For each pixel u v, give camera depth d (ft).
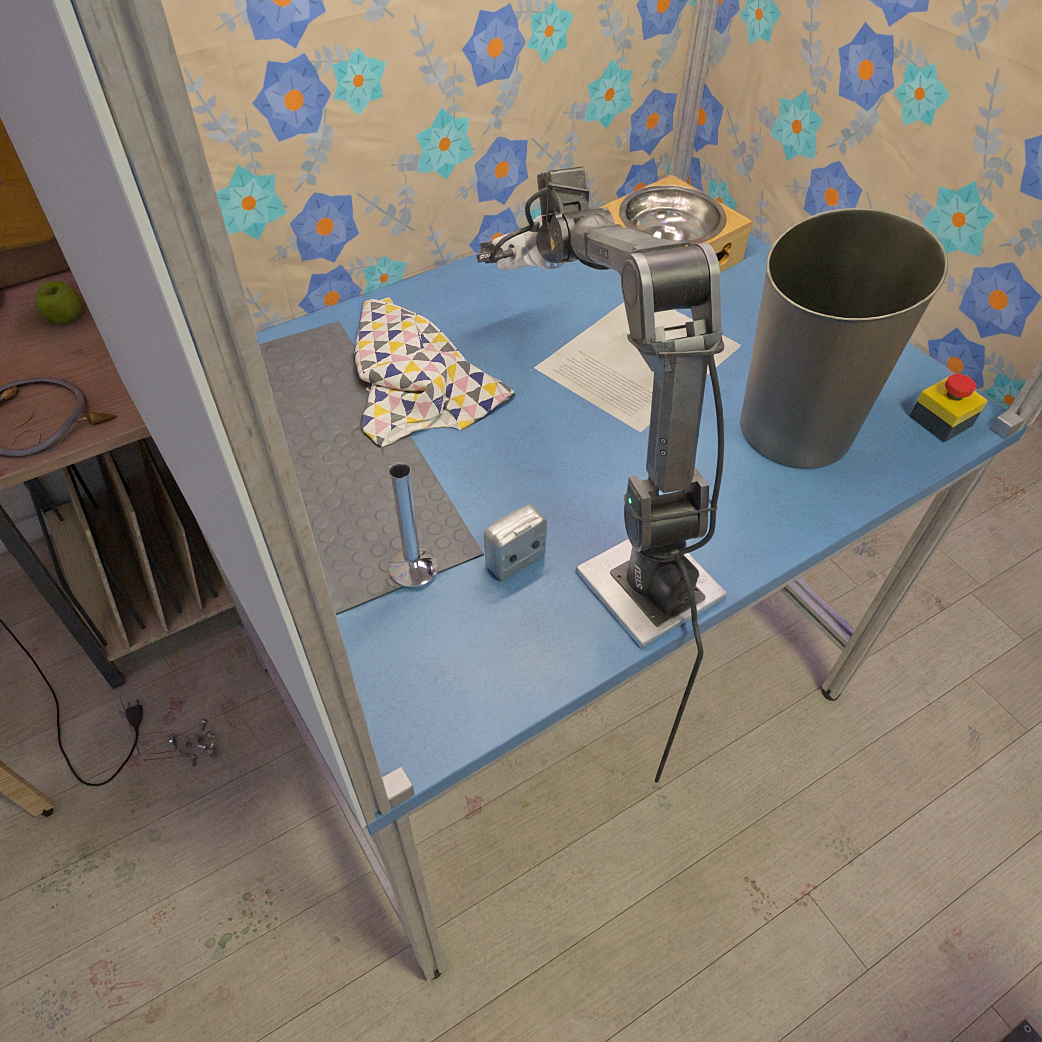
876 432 4.259
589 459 4.116
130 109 1.061
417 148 4.483
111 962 5.340
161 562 6.811
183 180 1.162
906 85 4.096
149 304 1.463
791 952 5.429
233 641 6.808
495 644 3.460
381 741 3.190
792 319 3.382
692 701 6.530
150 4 0.999
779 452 4.038
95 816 5.914
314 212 4.397
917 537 5.052
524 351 4.614
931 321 4.533
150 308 1.478
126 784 6.060
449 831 5.882
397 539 3.775
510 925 5.507
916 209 4.329
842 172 4.610
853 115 4.406
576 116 4.919
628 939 5.464
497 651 3.440
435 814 5.955
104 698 6.479
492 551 3.529
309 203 4.348
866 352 3.432
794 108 4.697
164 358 1.667
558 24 4.459
